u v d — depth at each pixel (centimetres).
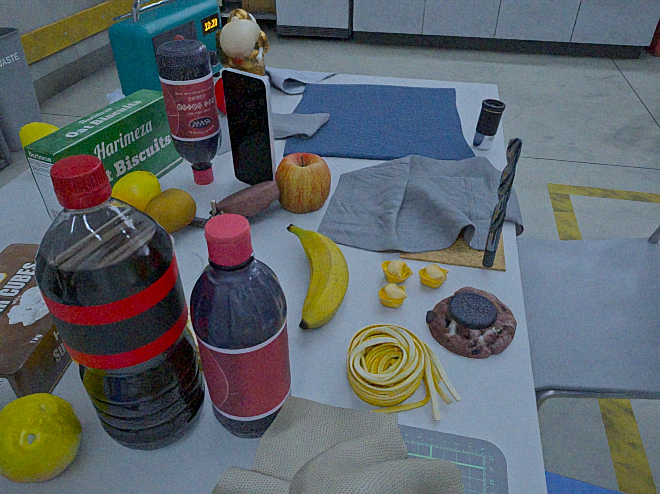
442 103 97.9
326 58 359.3
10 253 53.5
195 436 42.4
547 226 194.9
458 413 44.0
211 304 33.6
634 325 94.1
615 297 100.2
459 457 40.4
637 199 209.9
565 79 323.0
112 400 36.2
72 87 316.3
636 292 100.8
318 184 65.8
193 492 38.6
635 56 354.4
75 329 32.0
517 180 222.7
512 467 40.1
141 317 32.6
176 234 65.2
